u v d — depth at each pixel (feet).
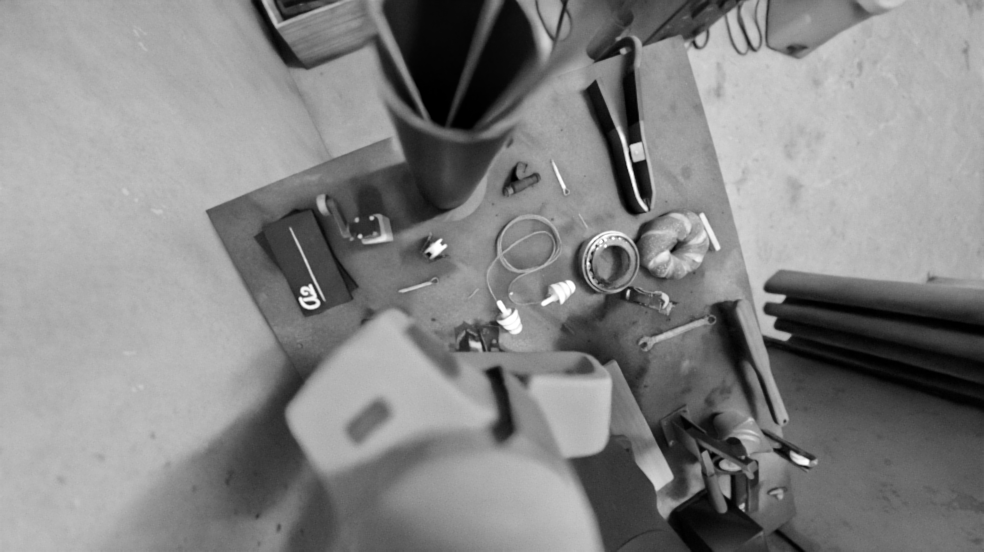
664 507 1.529
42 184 0.592
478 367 0.564
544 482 0.263
